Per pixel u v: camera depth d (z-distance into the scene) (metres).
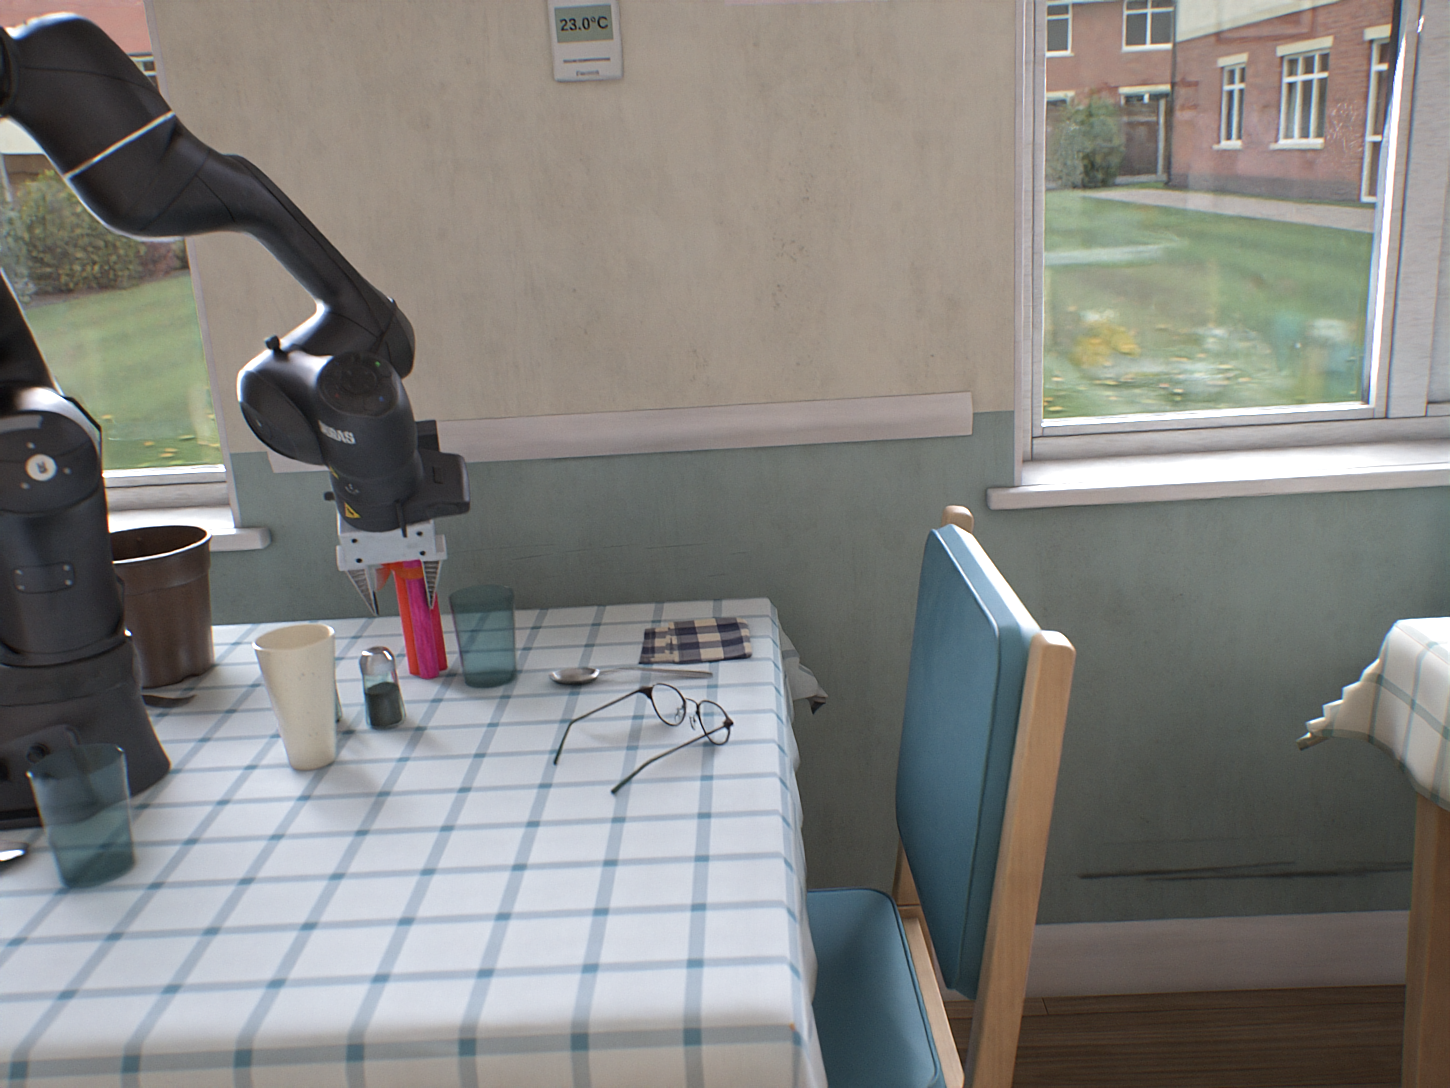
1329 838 2.077
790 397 1.897
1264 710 2.020
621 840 1.155
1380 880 2.096
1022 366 1.882
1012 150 1.801
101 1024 0.948
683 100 1.788
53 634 1.240
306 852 1.169
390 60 1.779
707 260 1.845
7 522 1.170
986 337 1.870
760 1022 0.910
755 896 1.055
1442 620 1.543
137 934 1.059
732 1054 0.906
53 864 1.178
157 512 2.078
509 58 1.776
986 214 1.824
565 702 1.458
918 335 1.870
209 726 1.454
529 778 1.283
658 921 1.029
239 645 1.702
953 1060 1.382
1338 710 1.612
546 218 1.832
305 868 1.142
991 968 1.181
